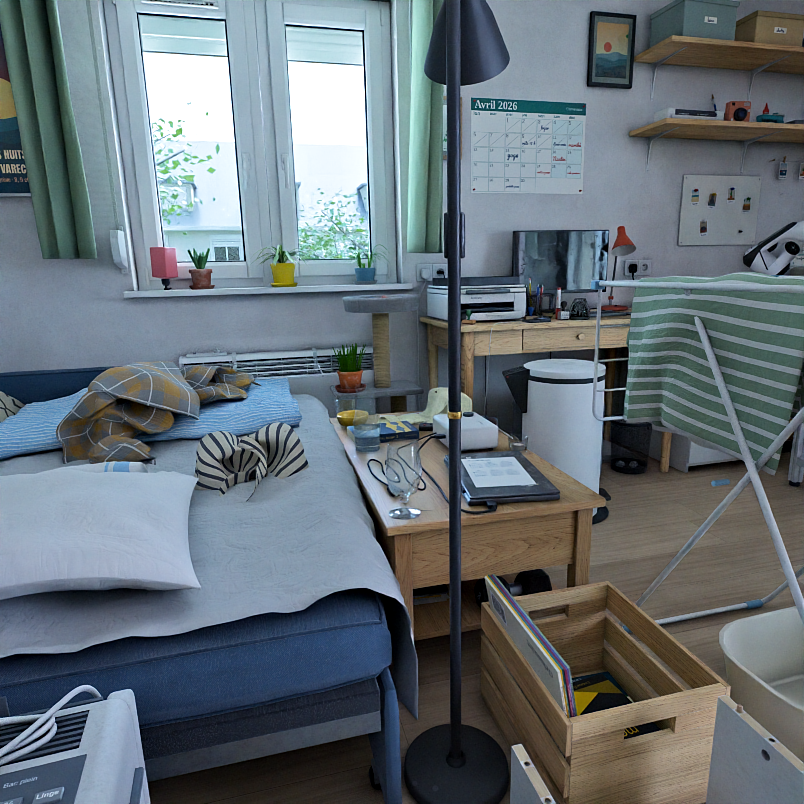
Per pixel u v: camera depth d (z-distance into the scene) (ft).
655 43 9.066
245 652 2.853
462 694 4.399
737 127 9.120
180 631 2.853
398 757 3.190
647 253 10.133
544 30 8.872
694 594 5.656
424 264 9.146
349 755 3.868
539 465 5.227
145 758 2.803
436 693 4.415
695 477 8.750
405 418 6.904
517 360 9.939
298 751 3.910
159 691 2.753
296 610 2.990
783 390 3.278
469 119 8.872
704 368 3.779
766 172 10.391
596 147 9.483
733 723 2.970
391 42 8.655
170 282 8.622
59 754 1.932
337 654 2.961
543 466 5.198
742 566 6.156
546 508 4.335
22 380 7.576
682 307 3.800
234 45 8.121
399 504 4.429
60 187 7.136
